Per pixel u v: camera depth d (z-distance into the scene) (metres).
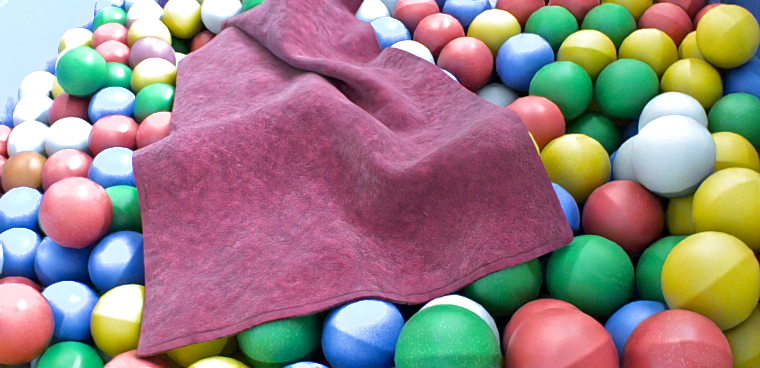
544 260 0.542
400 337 0.372
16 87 0.892
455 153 0.480
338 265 0.475
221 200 0.532
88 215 0.520
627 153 0.531
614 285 0.433
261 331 0.446
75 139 0.710
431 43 0.739
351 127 0.533
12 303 0.432
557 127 0.581
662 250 0.442
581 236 0.470
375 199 0.512
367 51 0.751
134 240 0.549
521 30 0.777
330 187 0.540
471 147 0.475
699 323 0.327
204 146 0.532
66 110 0.756
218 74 0.730
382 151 0.516
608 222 0.481
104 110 0.739
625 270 0.439
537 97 0.599
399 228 0.509
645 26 0.696
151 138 0.671
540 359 0.334
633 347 0.342
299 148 0.549
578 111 0.628
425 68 0.655
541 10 0.720
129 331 0.478
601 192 0.497
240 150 0.542
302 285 0.467
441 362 0.341
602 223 0.485
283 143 0.549
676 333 0.324
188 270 0.501
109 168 0.635
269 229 0.519
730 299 0.346
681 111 0.547
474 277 0.454
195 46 0.945
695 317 0.333
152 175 0.530
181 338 0.449
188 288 0.482
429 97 0.630
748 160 0.492
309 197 0.536
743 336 0.373
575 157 0.526
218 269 0.496
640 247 0.480
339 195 0.537
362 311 0.440
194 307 0.465
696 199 0.425
